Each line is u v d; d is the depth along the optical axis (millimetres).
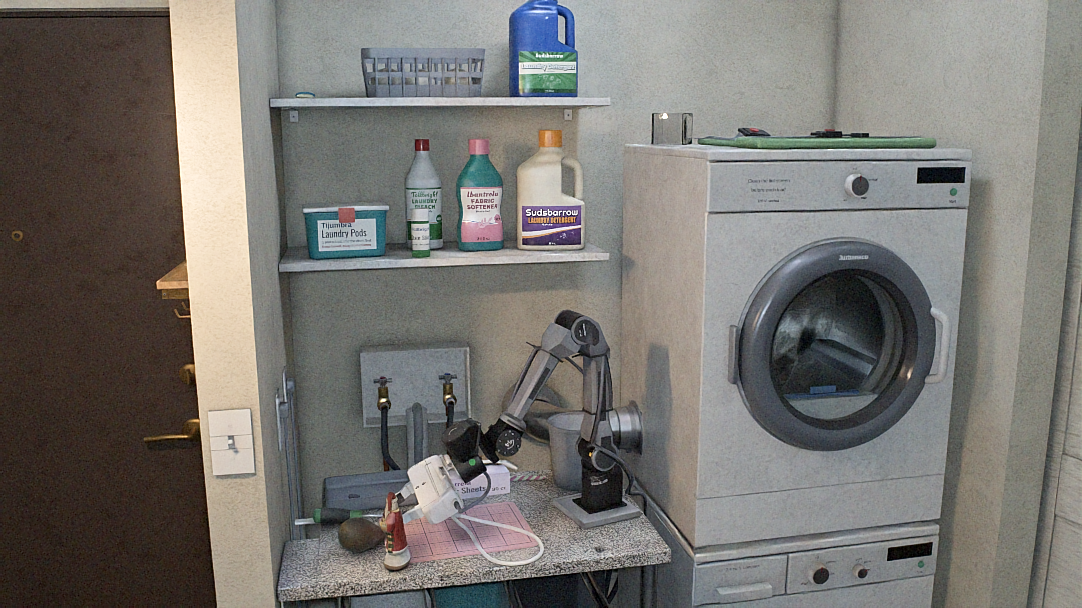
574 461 2021
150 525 2298
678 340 1923
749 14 2373
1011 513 1868
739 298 1787
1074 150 1737
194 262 1439
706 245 1752
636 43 2326
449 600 2049
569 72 2098
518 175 2113
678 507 1964
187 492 2302
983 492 1916
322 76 2183
